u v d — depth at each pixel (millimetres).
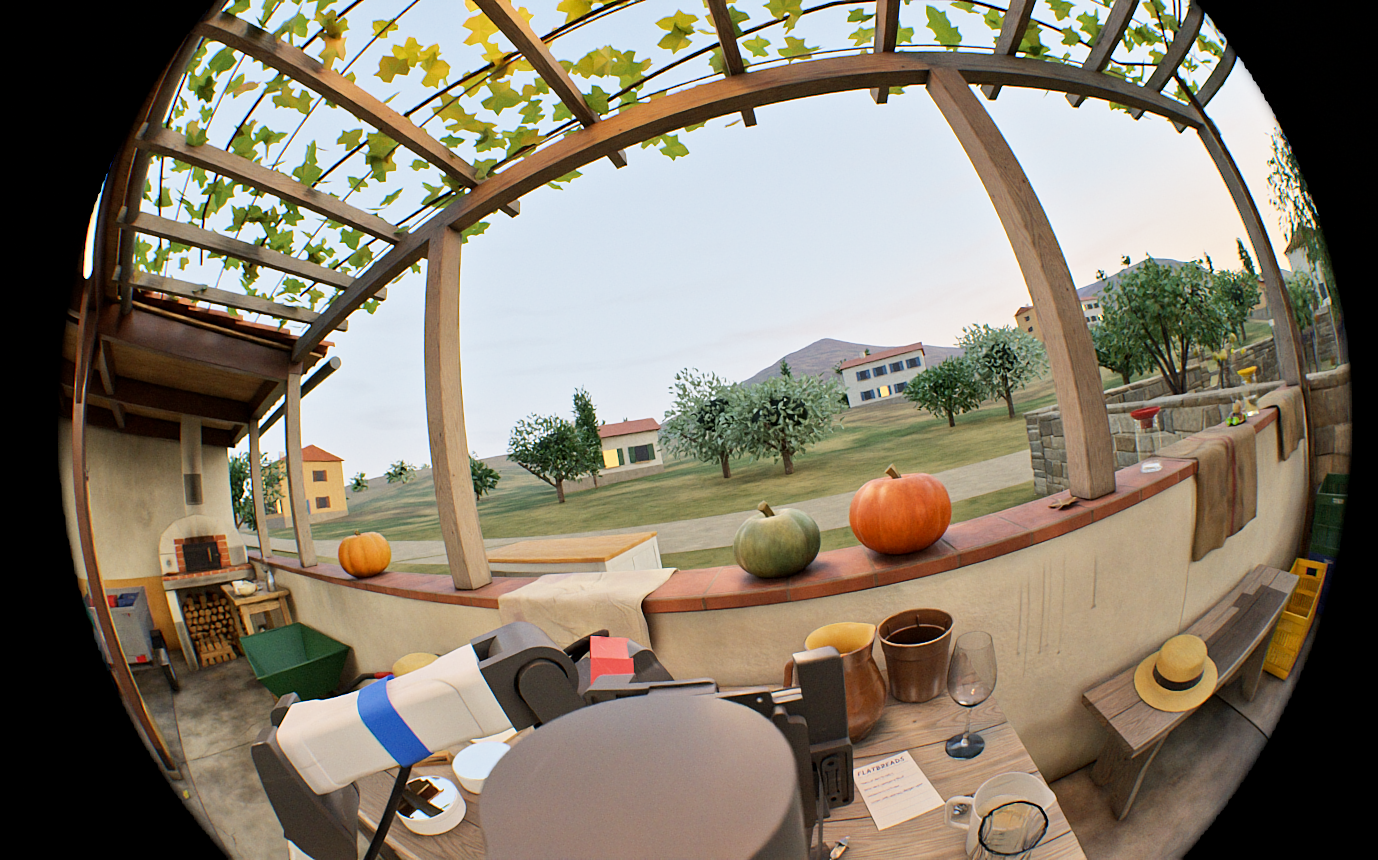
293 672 935
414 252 1350
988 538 754
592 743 60
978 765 359
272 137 570
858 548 992
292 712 121
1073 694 608
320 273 1317
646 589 985
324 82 468
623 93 1081
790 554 856
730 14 789
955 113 827
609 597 939
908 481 819
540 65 799
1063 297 727
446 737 174
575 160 1160
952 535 863
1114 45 412
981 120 776
